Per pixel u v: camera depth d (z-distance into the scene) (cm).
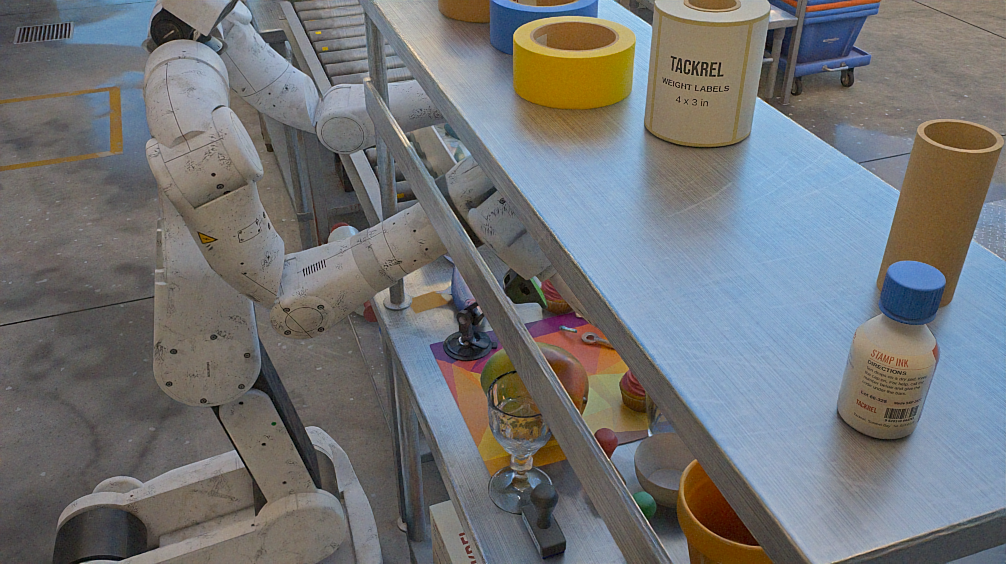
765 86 452.8
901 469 46.0
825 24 425.7
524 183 71.1
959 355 53.4
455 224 95.4
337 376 271.9
